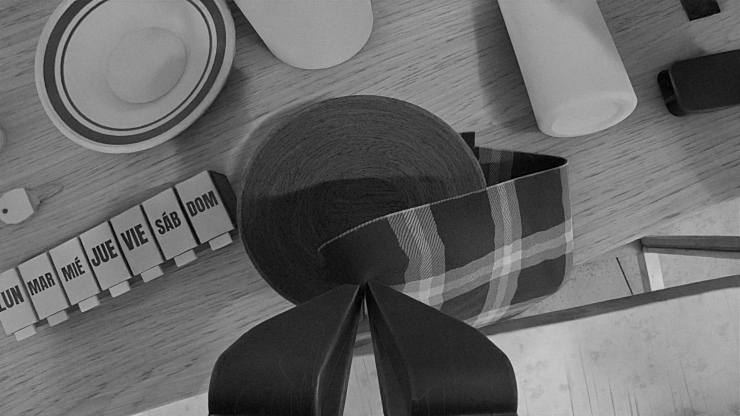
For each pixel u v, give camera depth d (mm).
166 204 222
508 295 217
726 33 232
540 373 353
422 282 162
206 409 370
